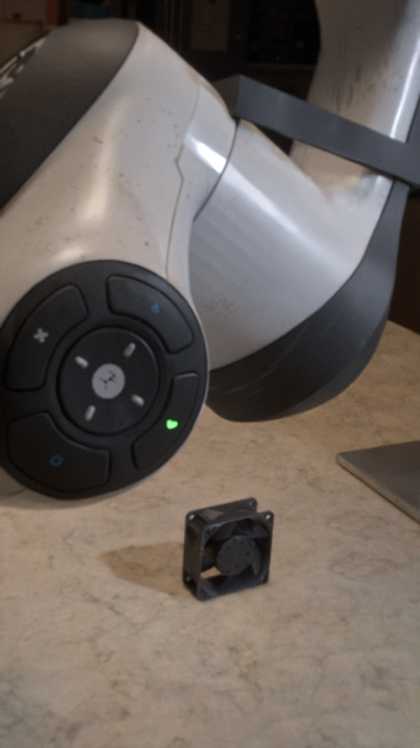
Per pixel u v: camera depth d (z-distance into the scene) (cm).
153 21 517.6
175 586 71.8
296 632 67.2
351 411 106.3
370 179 40.8
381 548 78.7
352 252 38.2
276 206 35.8
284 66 579.4
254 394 38.5
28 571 72.5
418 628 68.5
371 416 105.3
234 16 535.8
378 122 41.4
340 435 99.9
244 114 35.6
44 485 28.8
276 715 59.1
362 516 83.7
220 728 57.7
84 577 72.2
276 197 35.9
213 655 64.3
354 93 42.5
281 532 80.3
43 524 79.2
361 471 90.0
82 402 28.2
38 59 32.7
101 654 63.7
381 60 42.2
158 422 29.4
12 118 31.9
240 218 34.8
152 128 32.4
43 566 73.3
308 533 80.4
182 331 29.5
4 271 28.4
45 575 72.2
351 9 44.3
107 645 64.6
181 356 29.6
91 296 27.9
